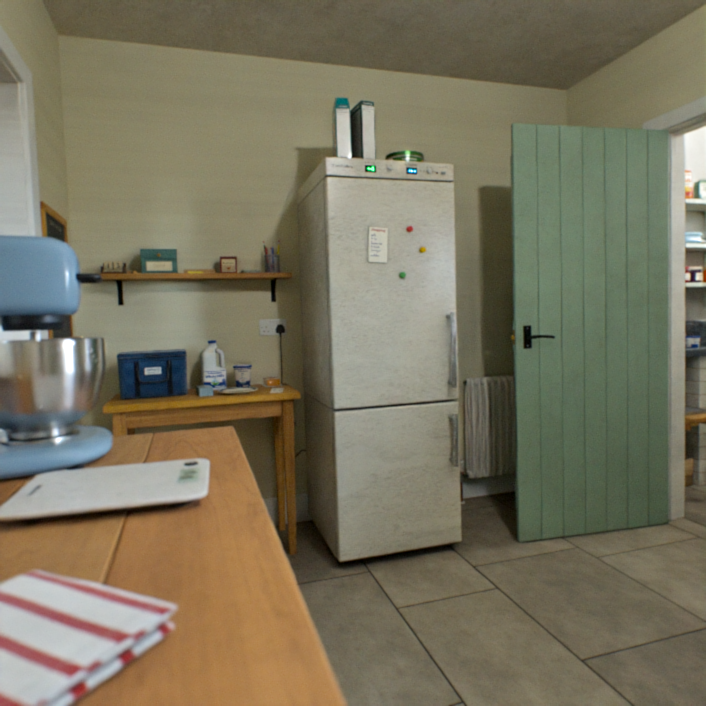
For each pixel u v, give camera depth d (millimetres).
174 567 466
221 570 458
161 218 2704
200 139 2742
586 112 3204
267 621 378
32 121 1960
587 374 2626
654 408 2715
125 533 545
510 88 3248
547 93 3325
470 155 3190
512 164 2503
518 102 3268
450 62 2942
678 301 2778
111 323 2657
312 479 2806
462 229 3195
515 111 3265
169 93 2690
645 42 2777
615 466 2683
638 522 2727
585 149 2567
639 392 2692
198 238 2760
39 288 796
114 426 2288
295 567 2420
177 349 2659
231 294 2820
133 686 315
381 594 2162
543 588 2169
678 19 2575
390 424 2382
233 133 2788
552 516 2623
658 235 2673
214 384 2643
